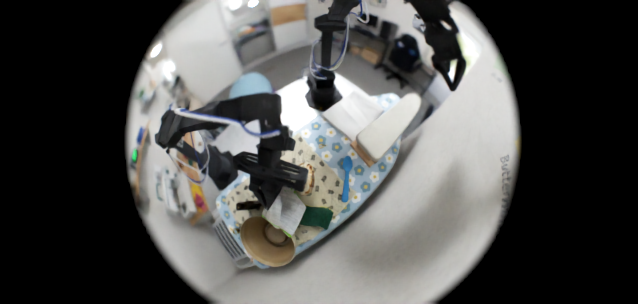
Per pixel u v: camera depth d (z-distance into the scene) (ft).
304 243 0.939
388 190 1.197
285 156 1.346
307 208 1.041
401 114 1.240
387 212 0.808
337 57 7.503
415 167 1.007
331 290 0.273
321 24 0.738
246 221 0.740
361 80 6.318
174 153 1.506
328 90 1.889
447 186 0.382
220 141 1.741
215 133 4.428
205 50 2.927
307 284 0.400
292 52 7.904
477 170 0.190
